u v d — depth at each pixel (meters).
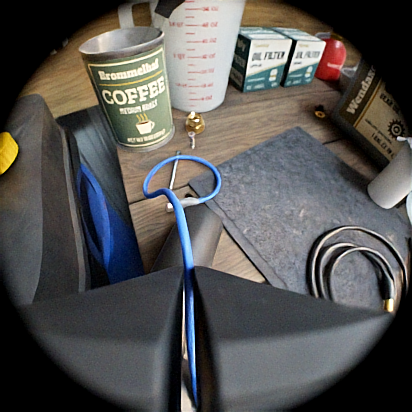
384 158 0.262
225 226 0.216
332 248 0.198
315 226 0.218
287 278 0.187
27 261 0.103
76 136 0.468
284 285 0.183
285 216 0.224
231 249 0.206
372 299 0.174
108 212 0.258
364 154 0.294
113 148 0.548
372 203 0.237
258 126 0.318
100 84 0.196
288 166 0.266
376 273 0.188
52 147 0.192
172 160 0.262
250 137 0.302
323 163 0.272
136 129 0.246
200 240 0.155
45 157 0.165
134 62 0.181
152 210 0.229
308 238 0.210
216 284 0.051
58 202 0.160
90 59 0.173
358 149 0.300
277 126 0.320
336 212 0.228
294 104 0.362
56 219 0.144
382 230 0.216
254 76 0.354
